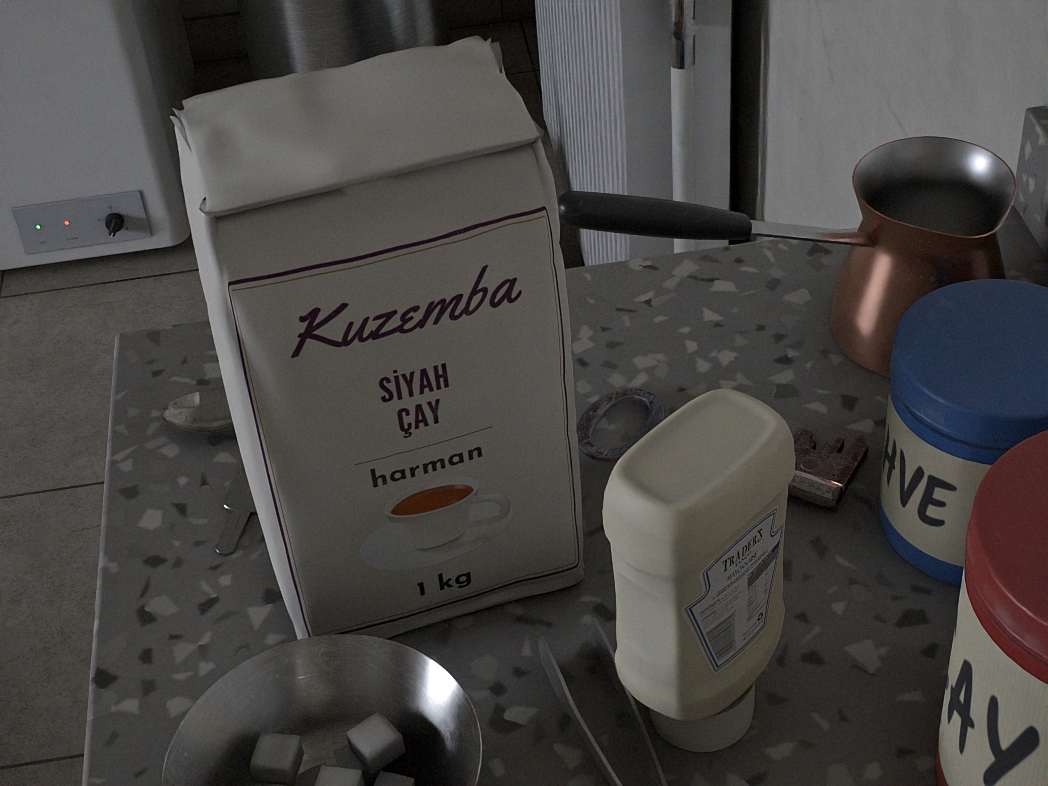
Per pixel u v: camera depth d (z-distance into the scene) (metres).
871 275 0.780
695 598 0.574
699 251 0.884
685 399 0.798
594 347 0.832
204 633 0.710
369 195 0.563
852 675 0.669
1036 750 0.541
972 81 0.986
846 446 0.767
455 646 0.695
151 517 0.765
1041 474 0.551
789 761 0.641
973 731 0.568
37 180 2.287
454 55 0.606
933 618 0.688
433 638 0.699
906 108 1.120
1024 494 0.545
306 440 0.611
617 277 0.873
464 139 0.560
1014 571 0.521
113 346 2.296
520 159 0.573
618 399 0.792
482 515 0.663
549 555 0.694
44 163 2.271
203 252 0.575
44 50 2.162
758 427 0.571
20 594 1.961
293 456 0.616
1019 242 0.870
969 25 0.977
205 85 2.800
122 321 2.336
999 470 0.554
